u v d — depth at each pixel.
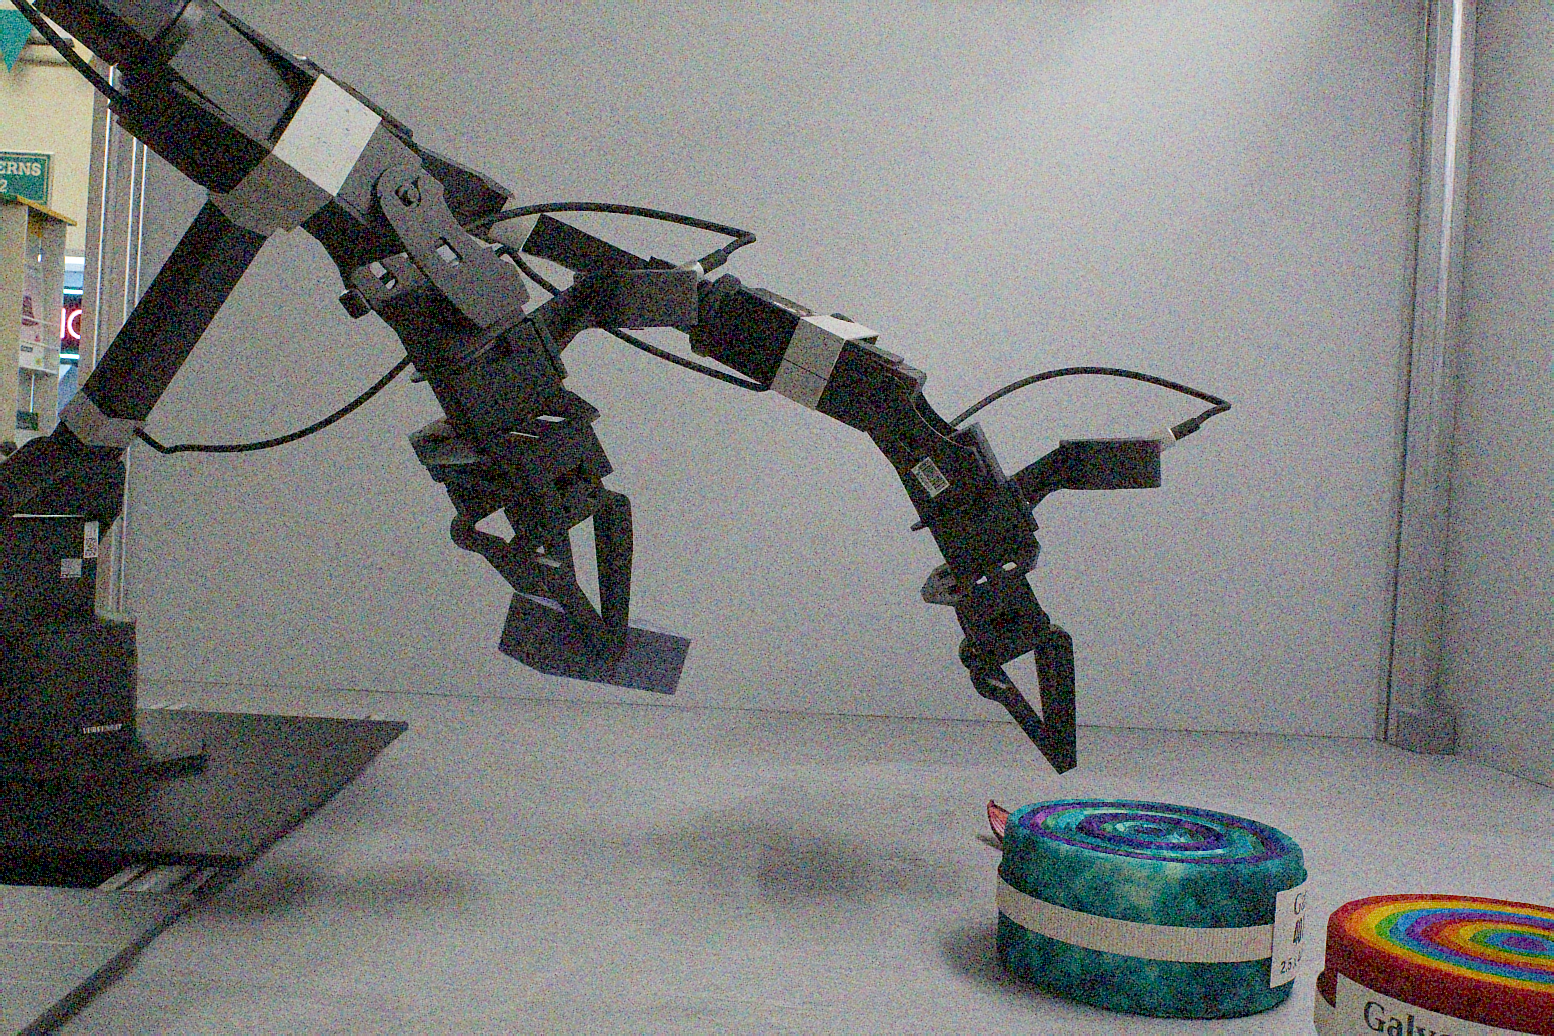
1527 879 0.839
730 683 1.341
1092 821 0.654
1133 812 0.676
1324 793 1.082
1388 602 1.370
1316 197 1.368
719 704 1.340
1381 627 1.380
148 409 0.819
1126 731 1.343
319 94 0.541
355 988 0.554
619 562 0.606
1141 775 1.117
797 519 1.342
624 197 1.325
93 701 0.788
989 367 1.350
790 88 1.333
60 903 0.551
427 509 1.319
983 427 1.351
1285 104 1.364
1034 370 1.353
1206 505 1.367
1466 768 1.234
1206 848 0.608
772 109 1.332
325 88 0.543
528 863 0.754
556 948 0.618
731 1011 0.555
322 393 1.311
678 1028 0.534
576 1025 0.530
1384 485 1.378
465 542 0.648
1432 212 1.334
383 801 0.877
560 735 1.147
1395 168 1.372
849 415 0.727
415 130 1.312
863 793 0.988
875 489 1.346
